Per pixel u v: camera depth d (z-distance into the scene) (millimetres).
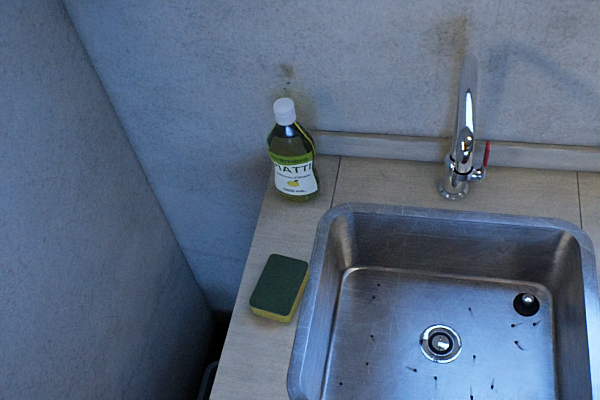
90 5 993
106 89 1142
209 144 1215
